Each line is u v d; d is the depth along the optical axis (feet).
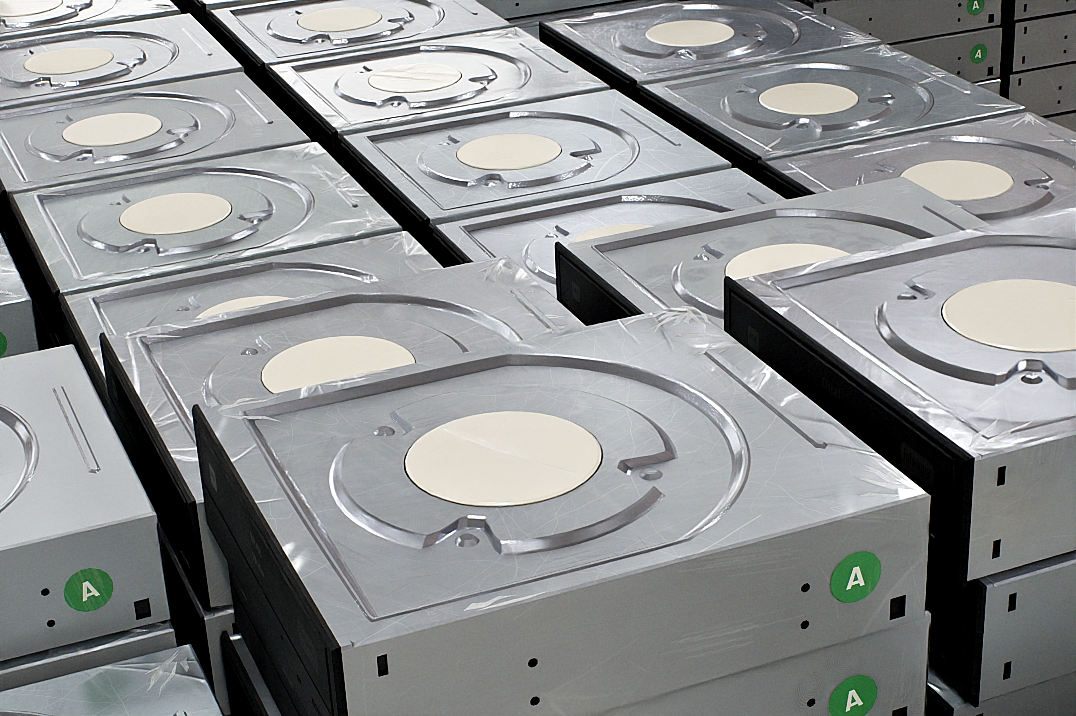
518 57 3.929
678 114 3.580
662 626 1.664
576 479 1.769
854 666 1.791
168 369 2.366
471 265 2.600
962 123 3.476
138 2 4.458
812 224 2.699
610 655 1.654
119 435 2.456
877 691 1.815
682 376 1.958
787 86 3.672
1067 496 1.844
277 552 1.678
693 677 1.700
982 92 3.602
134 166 3.435
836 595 1.726
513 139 3.465
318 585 1.631
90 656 2.056
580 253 2.622
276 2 4.402
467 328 2.435
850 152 3.340
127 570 2.047
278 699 1.919
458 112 3.635
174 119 3.664
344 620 1.581
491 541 1.696
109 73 3.955
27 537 1.998
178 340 2.441
